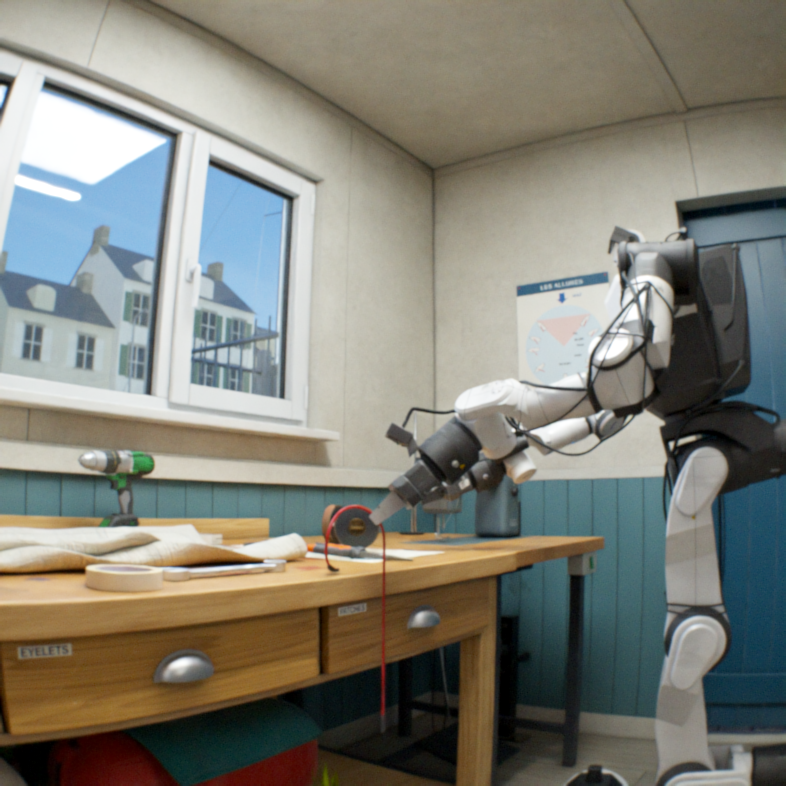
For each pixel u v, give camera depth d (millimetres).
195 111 2009
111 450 1558
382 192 2812
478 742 1521
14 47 1472
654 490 2406
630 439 2487
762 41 1861
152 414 1742
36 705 679
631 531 2439
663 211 2491
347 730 2371
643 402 1078
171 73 1926
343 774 1671
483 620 1528
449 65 2298
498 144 2889
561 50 2155
